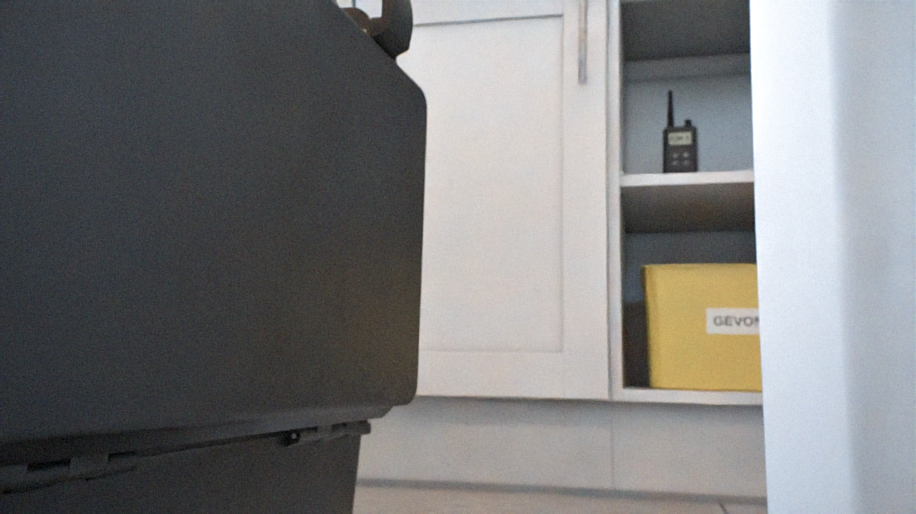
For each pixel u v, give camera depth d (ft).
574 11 4.619
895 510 0.973
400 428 4.680
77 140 1.096
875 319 1.014
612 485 4.413
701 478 4.330
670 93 4.985
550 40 4.650
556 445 4.497
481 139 4.644
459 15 4.753
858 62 1.066
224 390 1.406
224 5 1.427
